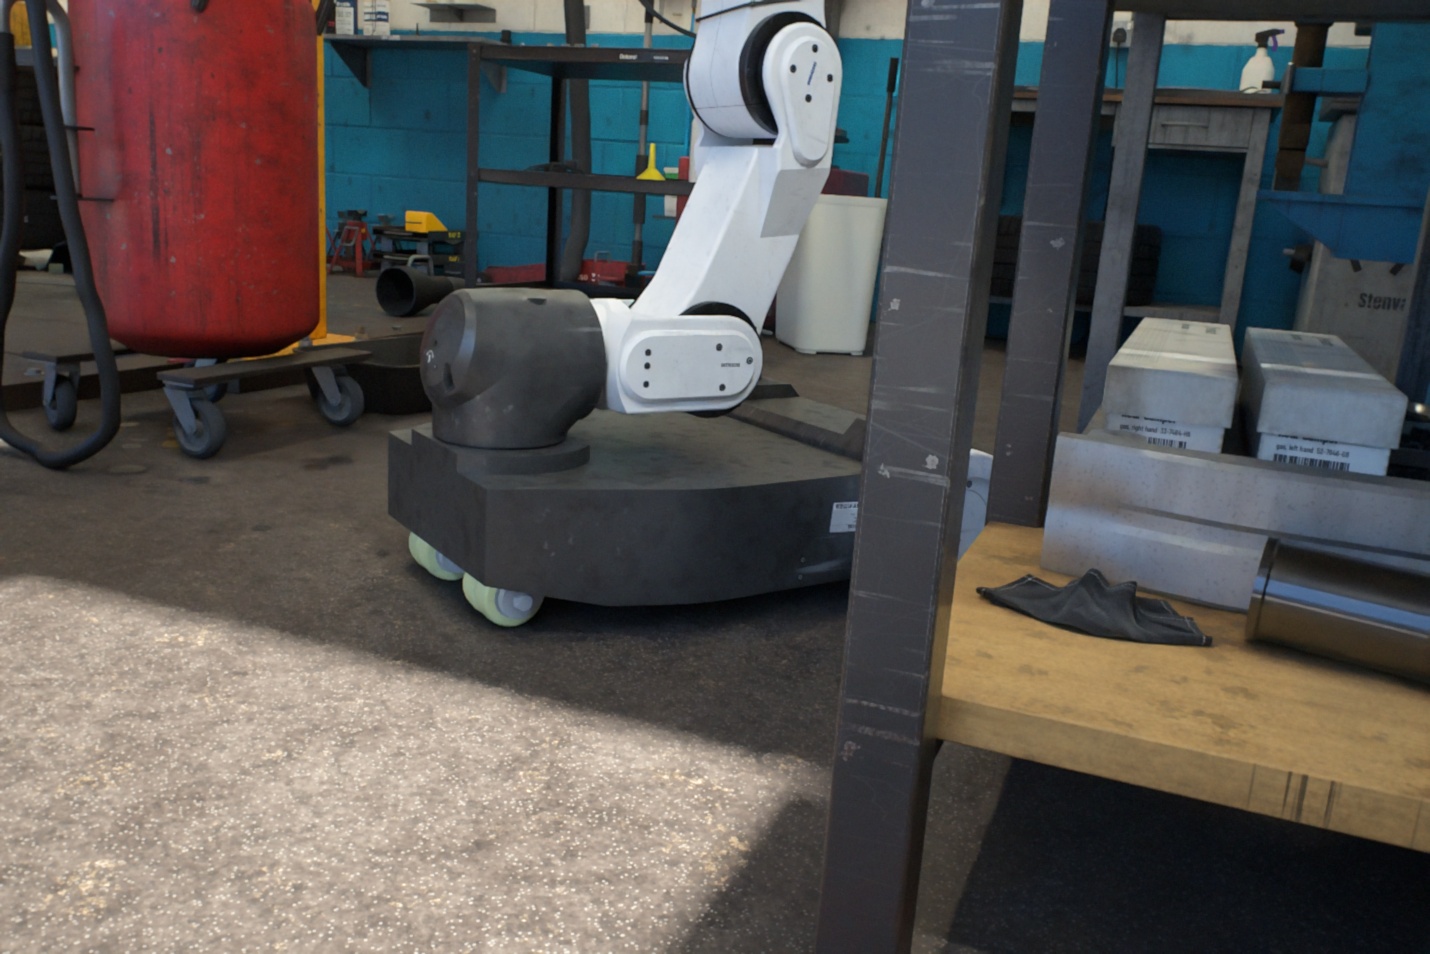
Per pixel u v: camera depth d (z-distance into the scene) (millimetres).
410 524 1379
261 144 1892
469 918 773
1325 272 3548
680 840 884
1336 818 618
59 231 5558
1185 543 880
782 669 1219
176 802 887
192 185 1847
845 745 661
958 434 606
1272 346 1621
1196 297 4409
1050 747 670
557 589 1232
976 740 686
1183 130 3772
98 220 1876
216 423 1875
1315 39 2109
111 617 1231
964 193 579
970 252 583
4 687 1055
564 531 1219
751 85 1352
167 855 819
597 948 752
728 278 1412
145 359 2500
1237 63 4211
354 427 2218
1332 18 1837
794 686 1178
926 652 632
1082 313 4571
